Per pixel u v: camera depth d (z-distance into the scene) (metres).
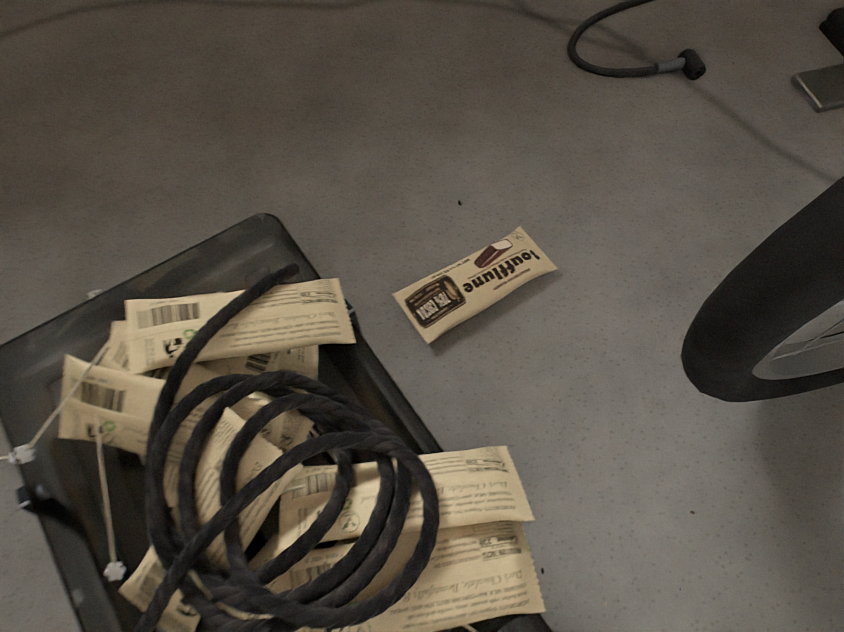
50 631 0.463
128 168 0.669
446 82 0.734
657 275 0.613
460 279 0.585
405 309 0.580
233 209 0.645
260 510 0.375
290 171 0.670
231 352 0.425
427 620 0.347
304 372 0.484
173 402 0.394
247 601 0.338
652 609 0.474
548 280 0.609
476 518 0.372
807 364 0.500
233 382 0.401
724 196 0.659
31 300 0.593
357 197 0.654
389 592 0.338
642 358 0.571
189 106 0.713
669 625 0.469
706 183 0.667
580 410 0.547
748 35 0.778
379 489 0.374
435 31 0.776
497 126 0.703
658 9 0.799
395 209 0.647
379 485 0.376
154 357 0.411
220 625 0.345
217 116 0.706
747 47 0.767
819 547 0.496
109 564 0.418
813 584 0.483
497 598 0.358
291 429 0.420
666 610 0.473
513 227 0.638
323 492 0.382
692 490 0.516
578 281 0.609
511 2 0.803
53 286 0.601
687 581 0.483
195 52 0.754
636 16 0.793
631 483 0.518
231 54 0.753
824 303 0.281
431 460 0.405
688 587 0.481
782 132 0.702
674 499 0.512
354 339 0.455
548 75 0.741
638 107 0.718
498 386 0.557
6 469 0.518
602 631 0.466
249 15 0.787
